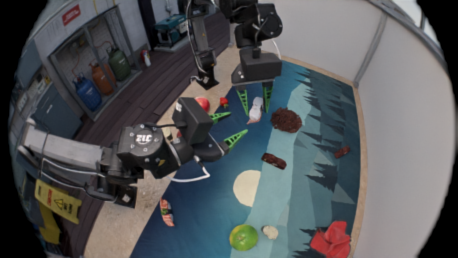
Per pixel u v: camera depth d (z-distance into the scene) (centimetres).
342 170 48.6
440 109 10.1
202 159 29.4
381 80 48.8
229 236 38.6
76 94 118.9
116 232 35.8
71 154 17.3
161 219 40.7
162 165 23.1
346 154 52.2
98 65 147.6
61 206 69.9
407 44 23.8
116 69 177.2
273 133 58.3
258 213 42.4
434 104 13.2
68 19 74.8
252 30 25.6
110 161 21.7
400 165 27.8
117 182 23.4
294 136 57.3
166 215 39.0
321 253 32.0
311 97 69.8
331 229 36.6
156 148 19.6
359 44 60.1
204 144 29.3
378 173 39.2
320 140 56.2
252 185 47.4
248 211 42.8
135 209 41.7
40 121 76.3
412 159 22.4
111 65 169.4
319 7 57.0
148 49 252.0
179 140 28.0
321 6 55.9
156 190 46.1
